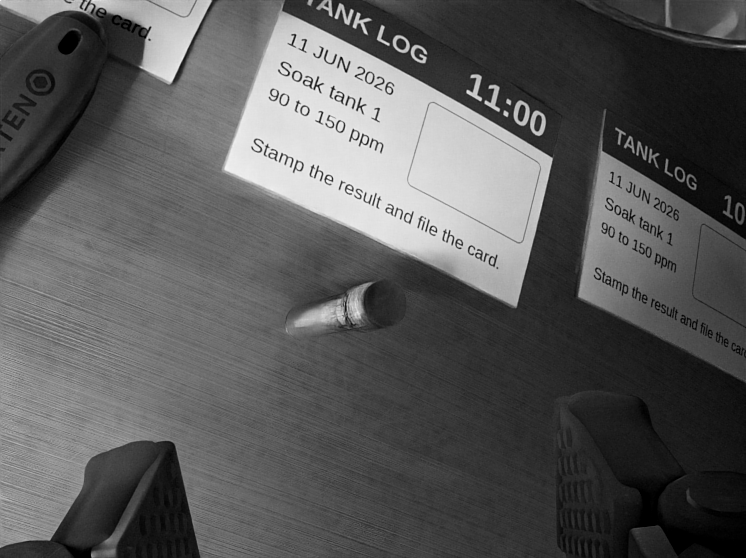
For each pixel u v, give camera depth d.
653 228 0.313
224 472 0.266
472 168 0.282
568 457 0.127
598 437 0.118
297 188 0.261
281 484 0.273
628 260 0.309
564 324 0.304
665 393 0.325
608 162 0.302
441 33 0.275
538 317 0.300
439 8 0.274
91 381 0.249
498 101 0.283
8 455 0.243
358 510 0.283
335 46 0.260
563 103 0.295
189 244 0.254
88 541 0.116
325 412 0.275
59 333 0.244
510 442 0.301
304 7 0.255
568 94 0.296
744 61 0.328
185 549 0.144
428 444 0.289
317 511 0.278
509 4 0.283
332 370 0.275
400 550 0.290
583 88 0.298
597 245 0.303
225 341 0.262
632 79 0.306
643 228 0.311
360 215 0.270
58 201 0.239
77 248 0.243
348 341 0.275
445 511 0.294
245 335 0.263
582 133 0.299
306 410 0.273
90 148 0.241
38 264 0.240
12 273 0.238
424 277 0.282
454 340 0.289
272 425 0.270
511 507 0.304
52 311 0.243
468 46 0.279
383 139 0.269
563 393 0.307
